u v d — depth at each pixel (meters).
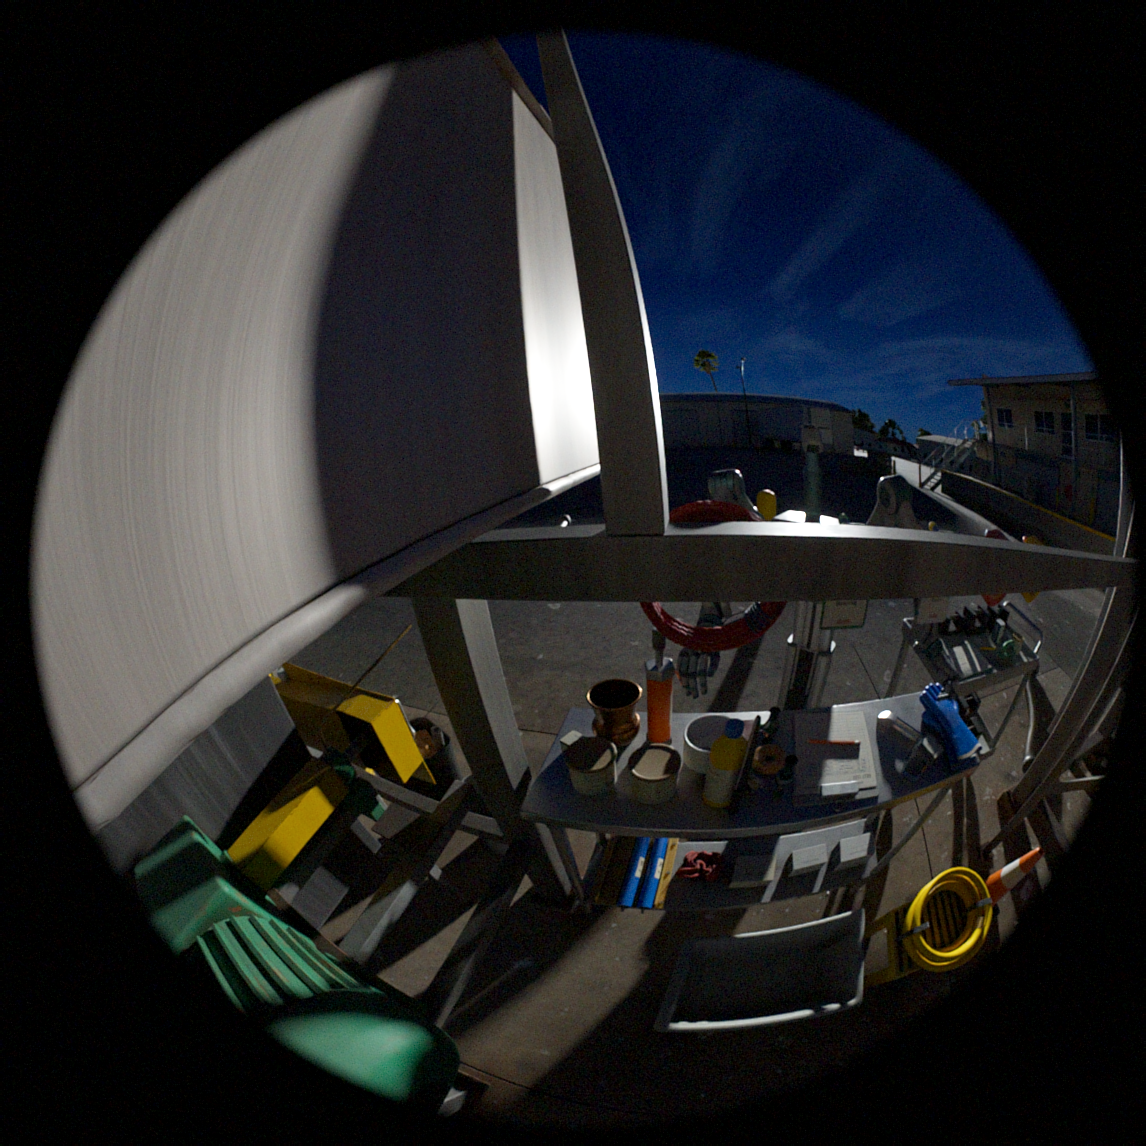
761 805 0.611
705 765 0.690
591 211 0.215
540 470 0.278
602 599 0.357
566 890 1.070
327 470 0.101
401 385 0.130
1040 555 0.157
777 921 0.761
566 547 0.348
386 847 1.287
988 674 0.654
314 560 0.098
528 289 0.235
